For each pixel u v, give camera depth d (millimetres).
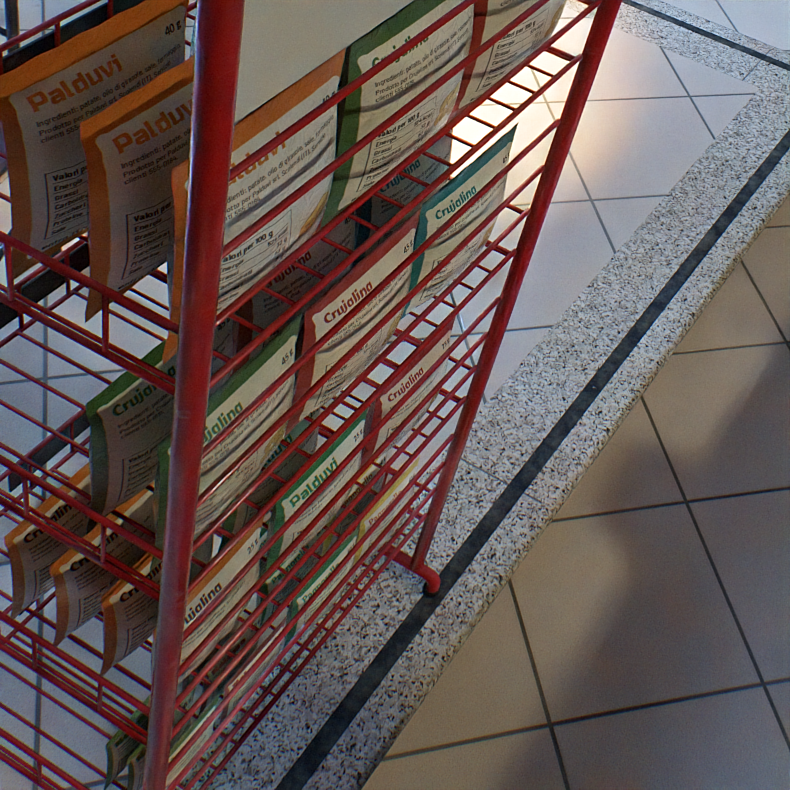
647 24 2978
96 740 1604
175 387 750
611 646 1928
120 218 756
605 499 2117
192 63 753
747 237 2466
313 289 862
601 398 2111
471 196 1139
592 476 2147
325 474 1235
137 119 726
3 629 1687
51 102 743
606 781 1786
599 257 2361
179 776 1288
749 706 1895
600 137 2630
